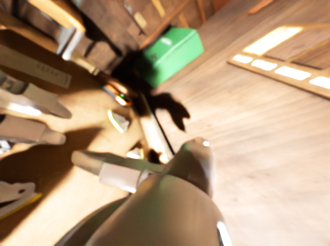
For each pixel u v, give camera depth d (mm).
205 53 523
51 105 134
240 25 464
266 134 264
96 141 250
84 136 237
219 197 267
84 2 1263
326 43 259
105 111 354
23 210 120
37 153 162
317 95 238
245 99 326
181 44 481
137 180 83
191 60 562
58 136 142
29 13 1239
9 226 108
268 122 271
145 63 612
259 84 321
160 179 57
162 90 609
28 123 105
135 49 1829
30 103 118
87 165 96
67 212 142
